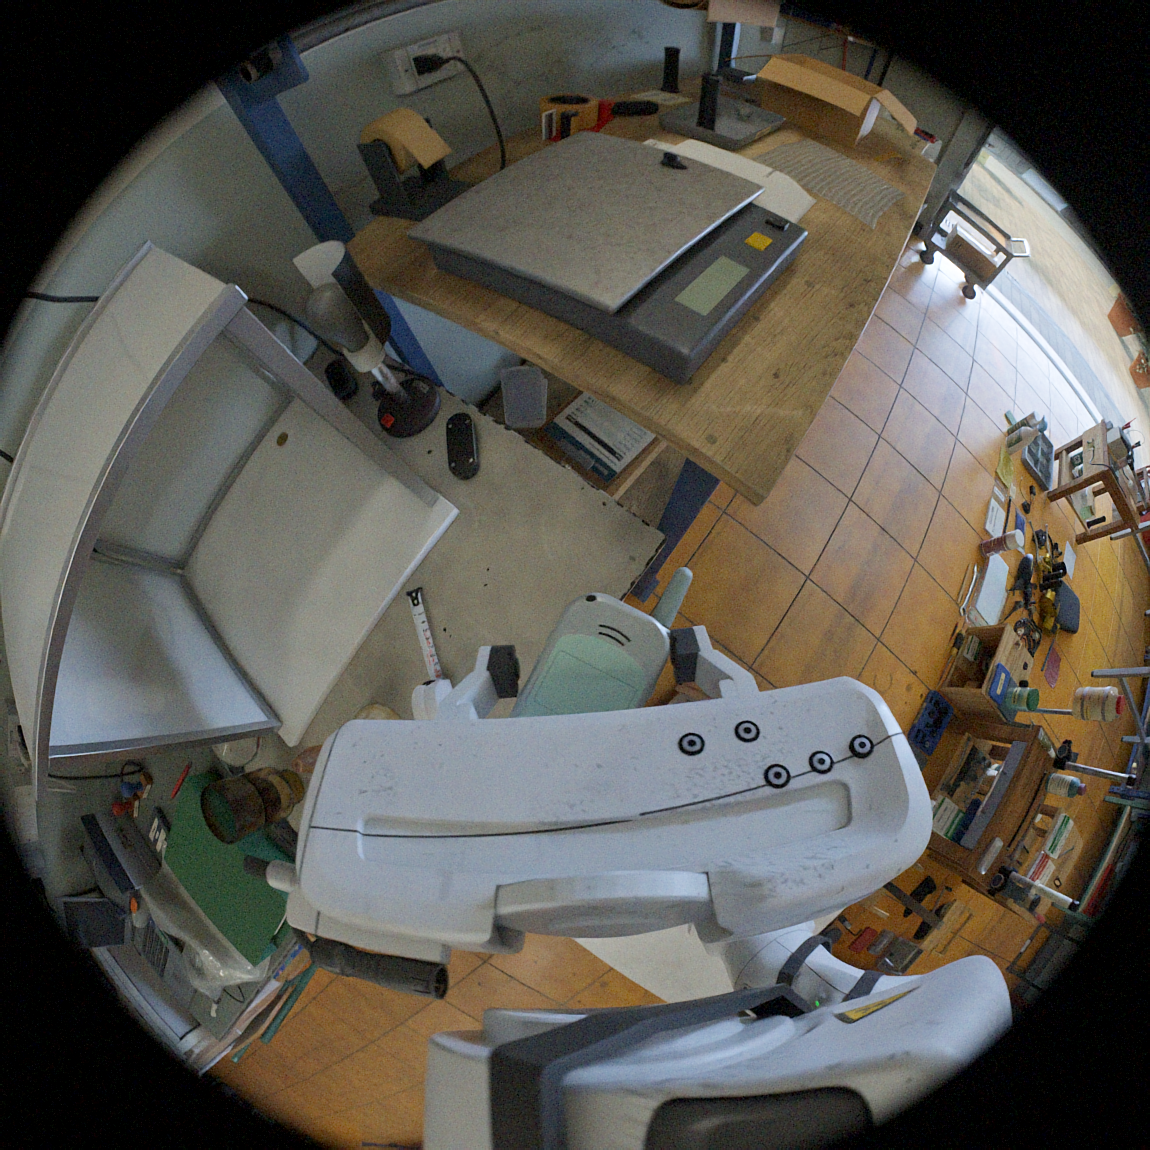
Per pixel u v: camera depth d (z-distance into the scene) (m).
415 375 0.508
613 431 0.951
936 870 0.956
